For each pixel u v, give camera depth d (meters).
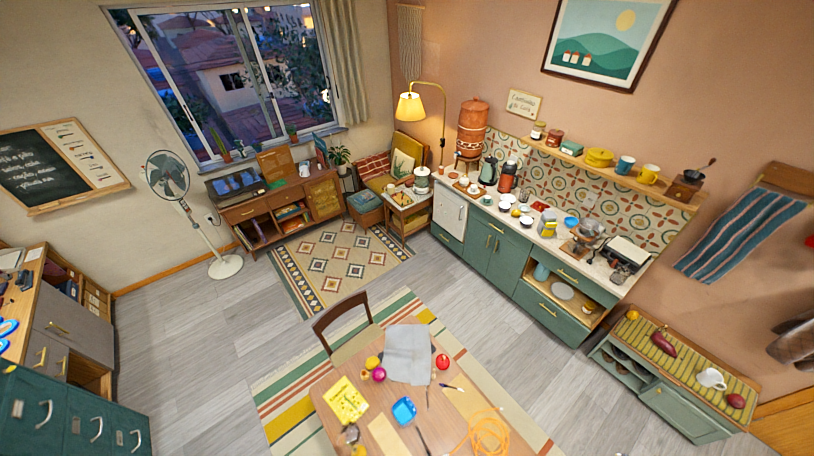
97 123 2.037
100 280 2.566
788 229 1.371
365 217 3.143
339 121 3.067
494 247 2.456
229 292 2.757
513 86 2.159
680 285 1.855
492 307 2.630
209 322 2.525
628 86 1.603
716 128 1.412
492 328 2.478
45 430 1.302
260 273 2.927
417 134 3.382
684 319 1.928
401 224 2.910
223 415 2.002
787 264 1.426
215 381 2.166
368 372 1.448
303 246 3.201
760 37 1.194
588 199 2.074
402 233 2.995
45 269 2.235
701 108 1.423
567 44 1.747
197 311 2.606
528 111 2.138
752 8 1.179
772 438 1.827
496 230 2.339
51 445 1.293
